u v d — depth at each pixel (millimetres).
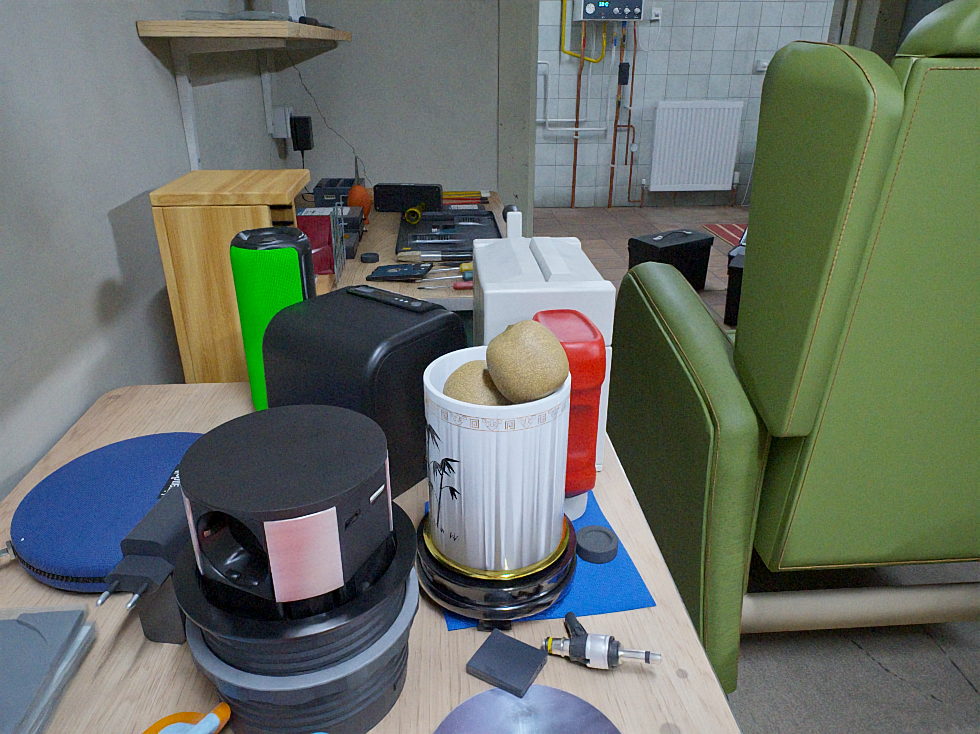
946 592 1266
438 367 473
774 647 1406
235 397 785
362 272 1219
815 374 933
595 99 4939
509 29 1763
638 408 1477
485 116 1849
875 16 1823
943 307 898
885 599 1259
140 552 431
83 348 774
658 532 1399
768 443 1080
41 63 707
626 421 1596
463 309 1111
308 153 1855
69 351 745
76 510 531
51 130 722
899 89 769
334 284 1157
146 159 958
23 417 659
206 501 331
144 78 960
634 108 4984
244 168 1451
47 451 698
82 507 534
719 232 4505
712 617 1171
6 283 639
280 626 346
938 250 857
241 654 359
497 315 576
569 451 533
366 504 365
